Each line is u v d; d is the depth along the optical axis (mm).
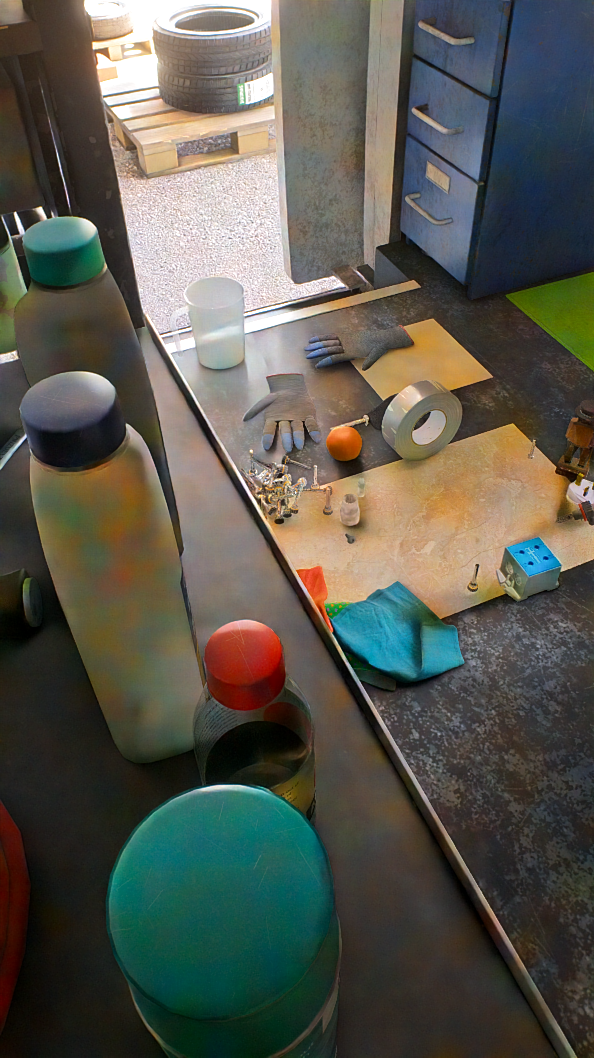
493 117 1422
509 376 1507
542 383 1490
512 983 376
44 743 467
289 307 1968
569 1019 788
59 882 412
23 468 631
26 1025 369
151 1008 201
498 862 893
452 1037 361
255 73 3471
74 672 500
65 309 402
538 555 1128
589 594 1148
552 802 939
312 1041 243
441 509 1270
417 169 1683
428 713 1023
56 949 391
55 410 299
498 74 1370
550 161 1534
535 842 908
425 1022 366
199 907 208
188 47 3353
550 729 1004
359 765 453
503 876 883
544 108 1450
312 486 1300
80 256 390
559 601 1141
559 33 1363
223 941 202
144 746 438
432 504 1278
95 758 459
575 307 1662
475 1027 364
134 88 3791
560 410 1434
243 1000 193
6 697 489
